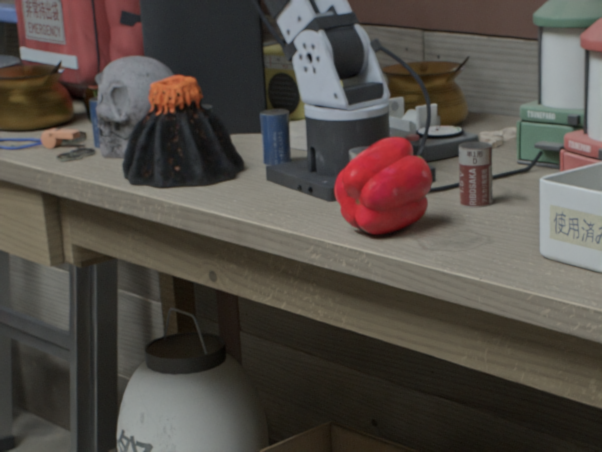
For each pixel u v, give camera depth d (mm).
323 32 1540
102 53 2054
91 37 2040
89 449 2705
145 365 2119
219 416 2072
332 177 1560
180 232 1618
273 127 1681
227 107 1875
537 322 1206
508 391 2092
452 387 2178
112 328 2666
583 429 2004
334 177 1560
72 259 1810
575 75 1588
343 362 2357
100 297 2631
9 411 3014
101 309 2639
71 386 2662
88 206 1747
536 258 1295
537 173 1611
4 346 2969
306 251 1406
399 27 2061
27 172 1763
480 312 1302
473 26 1947
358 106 1547
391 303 1388
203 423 2062
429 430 2242
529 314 1210
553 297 1187
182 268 1635
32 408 3209
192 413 2059
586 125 1462
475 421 2159
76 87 2168
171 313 2539
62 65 2011
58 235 1808
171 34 1843
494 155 1708
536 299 1200
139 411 2080
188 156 1610
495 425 2130
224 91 1868
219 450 2074
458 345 1335
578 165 1460
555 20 1567
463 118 1871
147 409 2071
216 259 1581
